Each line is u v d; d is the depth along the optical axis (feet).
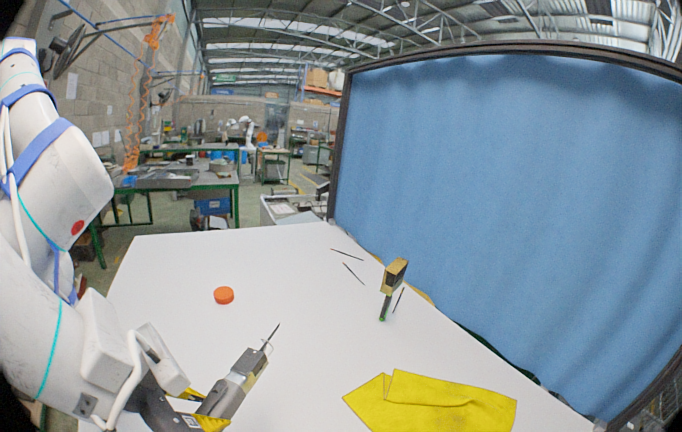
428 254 3.090
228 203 10.918
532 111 1.717
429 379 1.777
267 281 2.959
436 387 1.671
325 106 33.910
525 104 1.761
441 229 2.905
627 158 0.974
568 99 1.387
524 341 1.802
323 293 2.936
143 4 6.523
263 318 2.313
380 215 3.944
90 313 0.298
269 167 16.846
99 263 4.817
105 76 5.718
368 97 4.033
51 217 0.269
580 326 1.322
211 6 19.309
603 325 1.081
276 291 2.803
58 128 0.293
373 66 3.496
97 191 0.435
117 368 0.258
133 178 4.903
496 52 1.828
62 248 0.323
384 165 3.757
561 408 1.104
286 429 1.184
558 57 1.342
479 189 2.356
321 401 1.496
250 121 15.851
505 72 1.875
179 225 8.846
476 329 2.400
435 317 2.694
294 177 20.874
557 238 1.634
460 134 2.540
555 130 1.566
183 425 0.384
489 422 1.224
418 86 2.980
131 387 0.261
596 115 1.170
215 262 3.086
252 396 1.397
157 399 0.405
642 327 0.697
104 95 6.129
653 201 0.768
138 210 9.195
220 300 2.311
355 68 3.993
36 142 0.216
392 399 1.537
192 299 2.266
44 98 0.249
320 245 4.192
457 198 2.680
